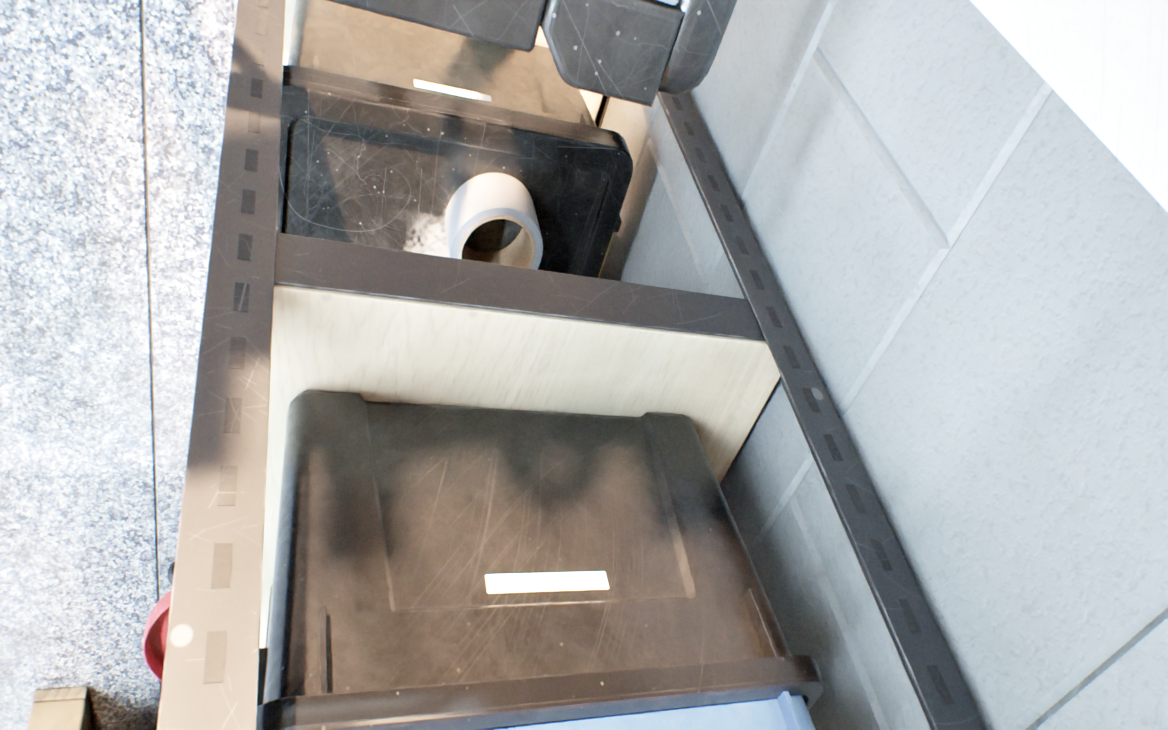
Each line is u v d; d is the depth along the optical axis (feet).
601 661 1.610
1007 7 0.857
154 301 3.951
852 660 1.978
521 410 2.023
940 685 1.598
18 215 3.516
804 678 1.702
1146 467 1.359
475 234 2.879
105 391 4.204
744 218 2.446
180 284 3.930
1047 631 1.508
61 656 5.440
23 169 3.400
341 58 2.678
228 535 1.260
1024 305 1.592
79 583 5.046
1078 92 0.777
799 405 1.984
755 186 2.481
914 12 1.910
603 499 1.918
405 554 1.636
